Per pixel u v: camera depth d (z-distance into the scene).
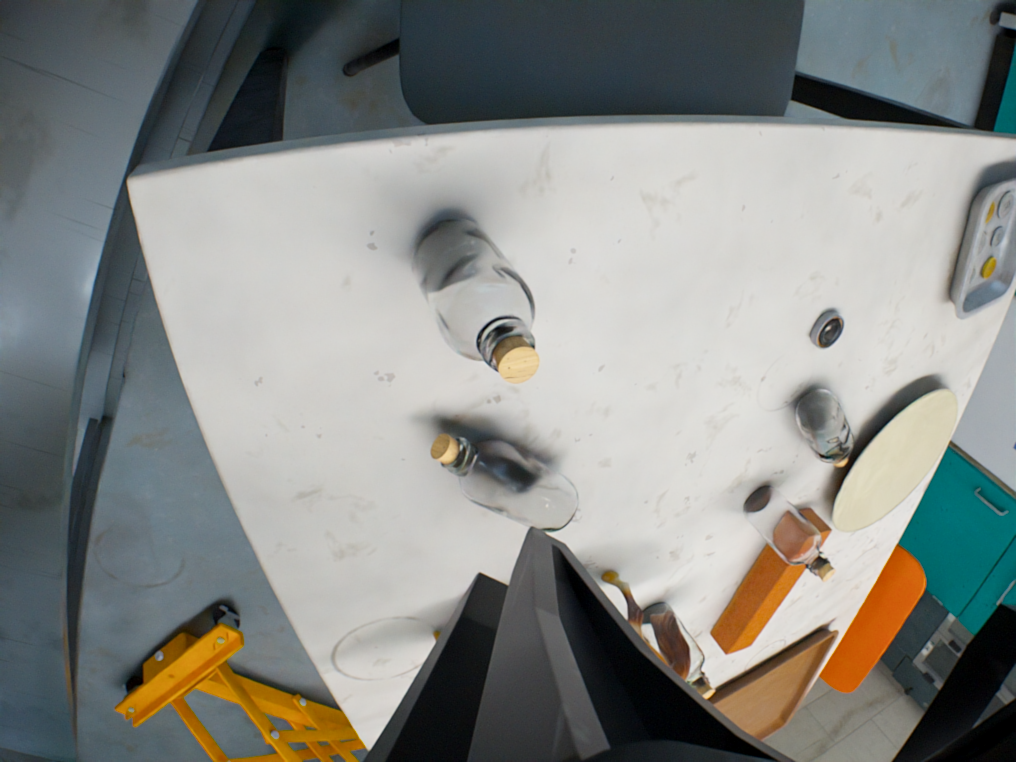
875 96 0.692
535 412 0.361
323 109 0.824
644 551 0.502
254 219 0.226
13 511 0.253
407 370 0.303
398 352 0.295
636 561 0.504
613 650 0.106
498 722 0.068
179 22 0.206
